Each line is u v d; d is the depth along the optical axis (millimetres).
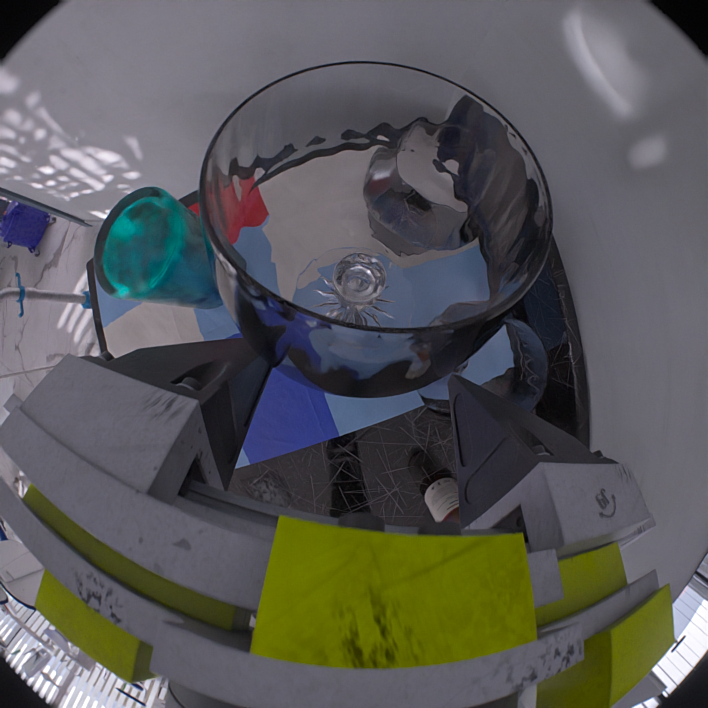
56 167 342
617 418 189
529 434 69
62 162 331
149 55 135
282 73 230
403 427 300
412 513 312
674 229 82
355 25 143
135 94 209
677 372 111
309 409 290
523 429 72
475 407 87
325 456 297
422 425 302
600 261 167
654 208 92
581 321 216
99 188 566
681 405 108
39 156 246
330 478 300
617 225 134
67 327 1040
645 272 123
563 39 60
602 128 96
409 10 111
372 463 302
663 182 73
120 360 53
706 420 80
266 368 98
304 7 115
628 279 143
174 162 477
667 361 120
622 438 183
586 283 193
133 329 266
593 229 160
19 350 994
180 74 198
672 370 116
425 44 156
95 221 926
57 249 977
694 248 70
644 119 57
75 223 978
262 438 290
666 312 113
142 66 151
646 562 121
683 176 54
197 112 302
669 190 71
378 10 117
